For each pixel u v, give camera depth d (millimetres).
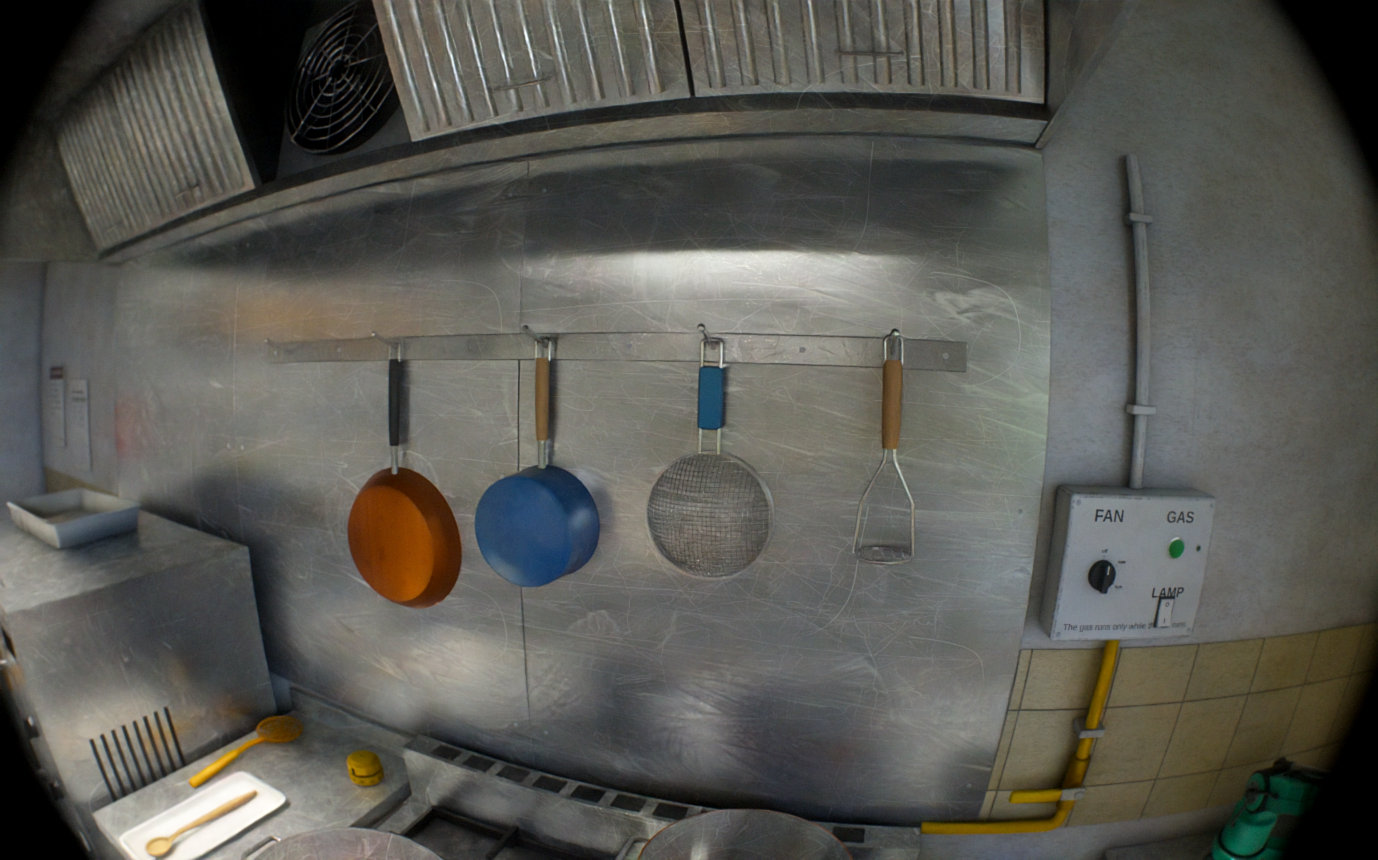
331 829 678
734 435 912
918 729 868
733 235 890
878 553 870
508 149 922
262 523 1207
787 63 728
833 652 896
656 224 919
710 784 966
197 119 935
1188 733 739
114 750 736
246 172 1010
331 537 1142
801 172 857
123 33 776
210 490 1263
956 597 843
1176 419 737
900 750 878
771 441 899
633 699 988
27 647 592
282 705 1263
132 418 1378
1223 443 714
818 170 850
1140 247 711
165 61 837
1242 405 700
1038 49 622
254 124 1141
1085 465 784
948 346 818
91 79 890
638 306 936
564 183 953
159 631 907
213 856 677
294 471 1160
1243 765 700
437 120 883
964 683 846
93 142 994
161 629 913
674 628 959
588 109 832
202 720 978
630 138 891
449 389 1034
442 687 1095
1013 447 809
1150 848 739
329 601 1162
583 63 779
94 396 1475
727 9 697
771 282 882
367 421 1090
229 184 1032
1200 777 728
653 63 760
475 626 1059
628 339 937
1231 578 717
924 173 811
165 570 941
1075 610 731
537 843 954
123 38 794
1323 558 653
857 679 889
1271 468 687
